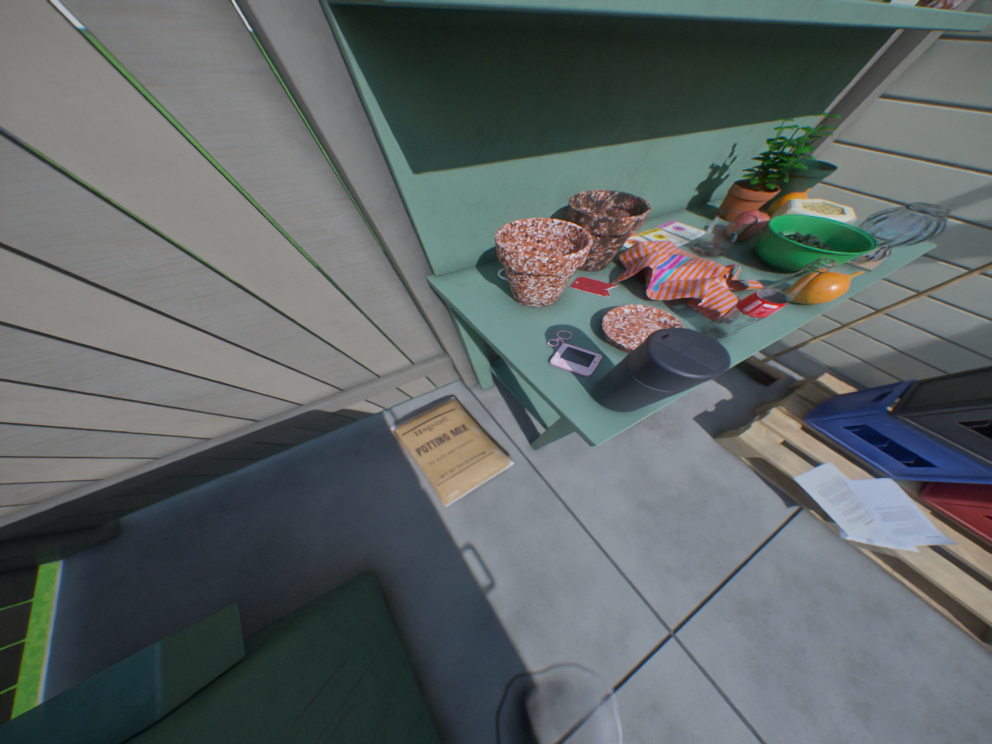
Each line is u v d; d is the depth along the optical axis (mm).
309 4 220
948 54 664
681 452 1125
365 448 1103
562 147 405
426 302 609
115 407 519
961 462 776
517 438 1145
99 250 321
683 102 436
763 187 602
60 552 812
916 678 748
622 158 477
